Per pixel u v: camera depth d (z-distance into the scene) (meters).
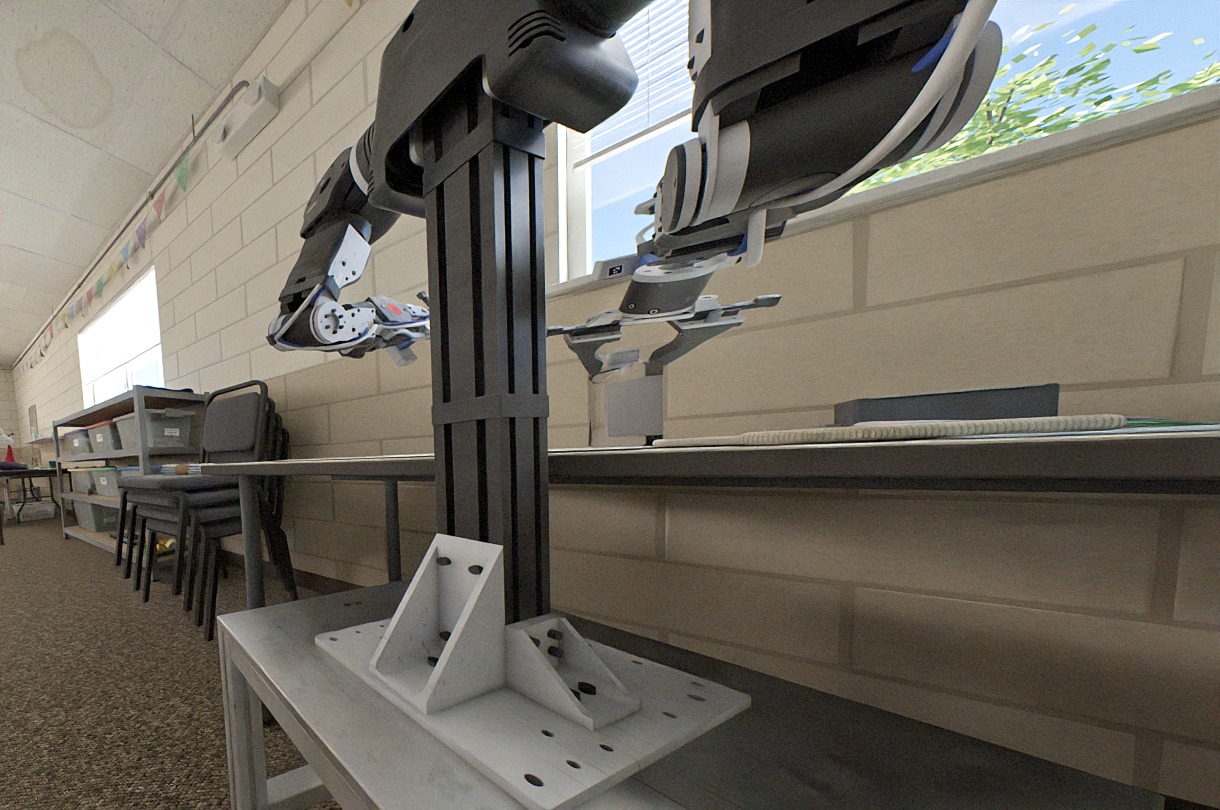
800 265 0.632
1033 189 0.497
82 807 0.601
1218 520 0.442
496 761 0.233
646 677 0.310
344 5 1.198
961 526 0.553
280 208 1.477
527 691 0.291
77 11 1.352
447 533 0.345
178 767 0.672
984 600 0.546
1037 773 0.217
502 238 0.286
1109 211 0.467
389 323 0.473
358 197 0.419
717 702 0.277
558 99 0.259
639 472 0.291
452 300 0.320
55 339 3.979
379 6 1.115
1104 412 0.479
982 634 0.548
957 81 0.152
